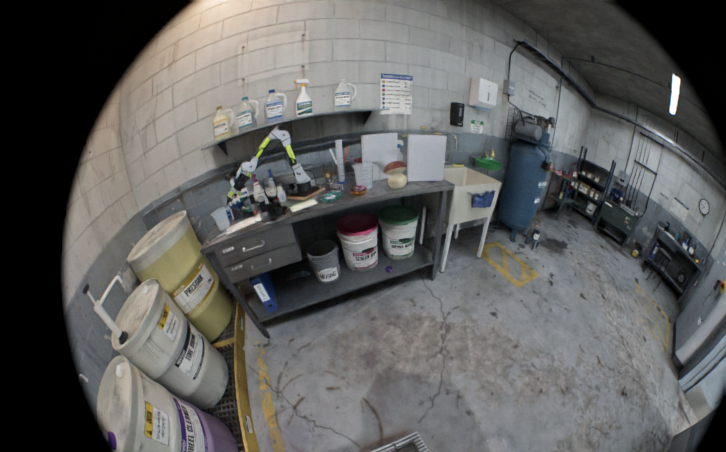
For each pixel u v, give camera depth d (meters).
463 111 1.534
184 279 0.843
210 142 0.851
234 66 0.592
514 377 1.208
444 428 0.988
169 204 0.861
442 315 1.634
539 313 1.622
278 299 1.405
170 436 0.249
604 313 1.556
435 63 1.204
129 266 0.557
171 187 0.811
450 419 1.030
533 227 2.842
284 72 0.829
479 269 2.061
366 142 1.148
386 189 1.211
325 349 1.374
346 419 1.016
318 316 1.590
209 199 1.078
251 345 1.318
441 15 0.845
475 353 1.374
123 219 0.476
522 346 1.390
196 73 0.434
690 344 0.605
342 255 1.814
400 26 0.868
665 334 1.142
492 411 1.045
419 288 1.853
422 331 1.521
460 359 1.343
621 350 1.193
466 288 1.859
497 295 1.794
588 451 0.656
